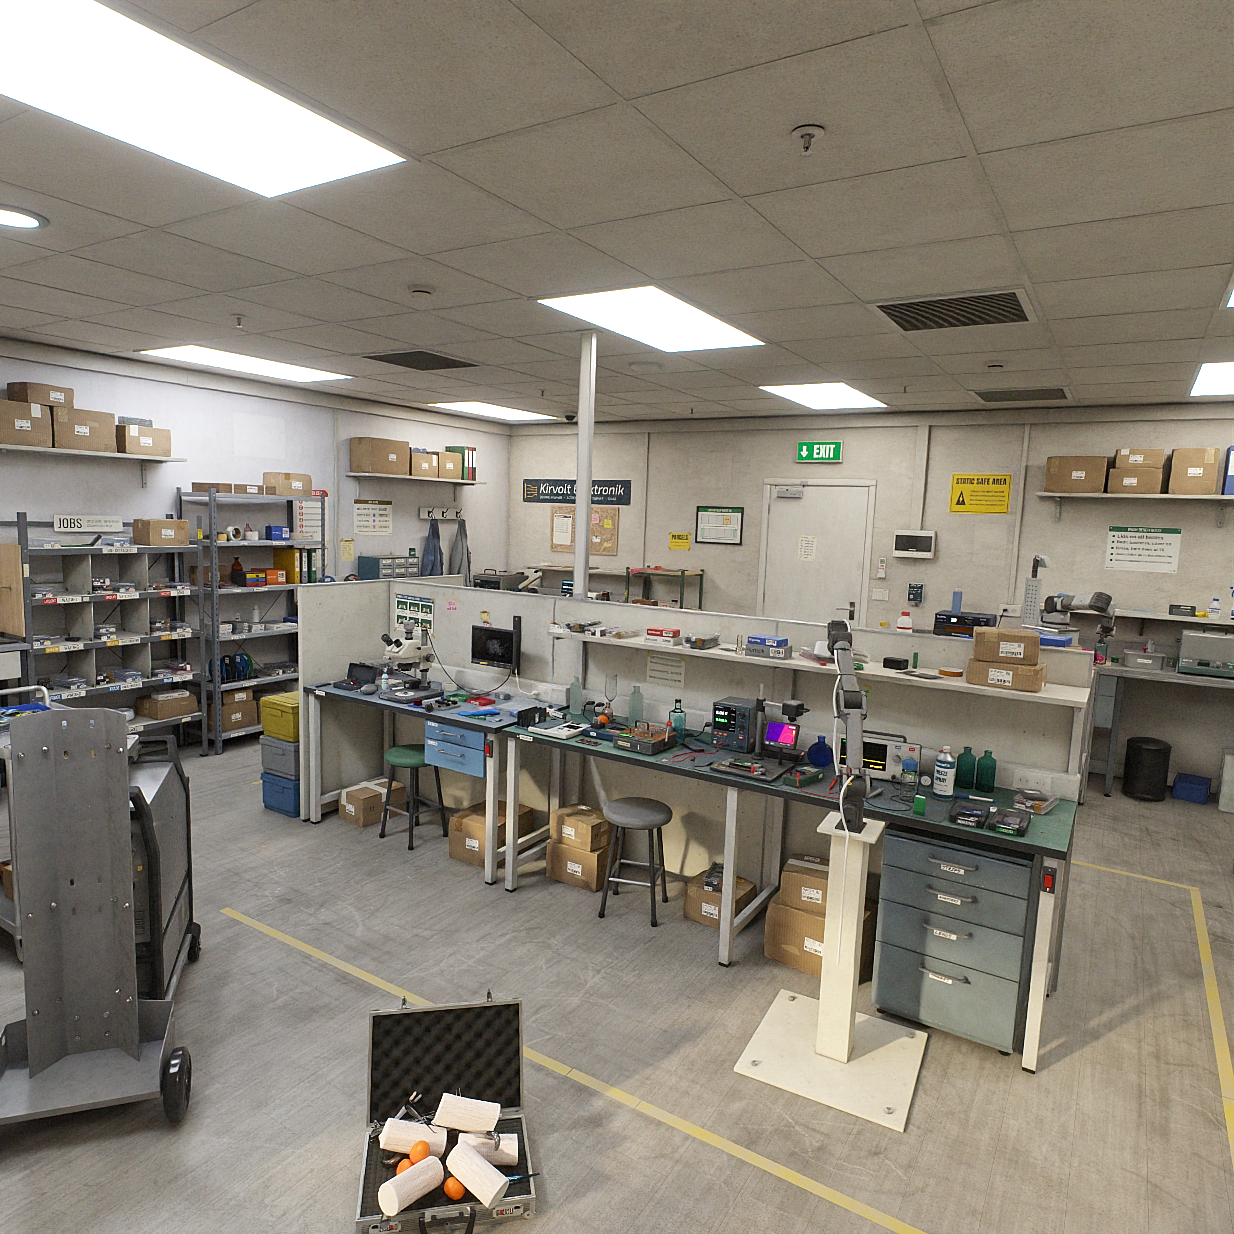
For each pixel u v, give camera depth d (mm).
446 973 3095
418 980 3043
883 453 6570
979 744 3190
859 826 2587
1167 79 1591
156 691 5657
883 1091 2522
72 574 4986
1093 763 5966
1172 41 1468
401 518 7392
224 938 3284
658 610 3893
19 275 3346
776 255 2740
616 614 4020
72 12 1488
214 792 4911
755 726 3483
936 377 4895
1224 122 1749
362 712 4762
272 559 6321
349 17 1487
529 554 8538
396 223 2564
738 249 2693
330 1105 2395
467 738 3811
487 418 8018
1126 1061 2727
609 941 3369
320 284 3315
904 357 4332
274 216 2541
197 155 2090
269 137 1971
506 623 4393
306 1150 2226
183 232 2727
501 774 4504
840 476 6767
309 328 4163
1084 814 5084
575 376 5338
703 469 7412
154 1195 2065
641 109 1785
